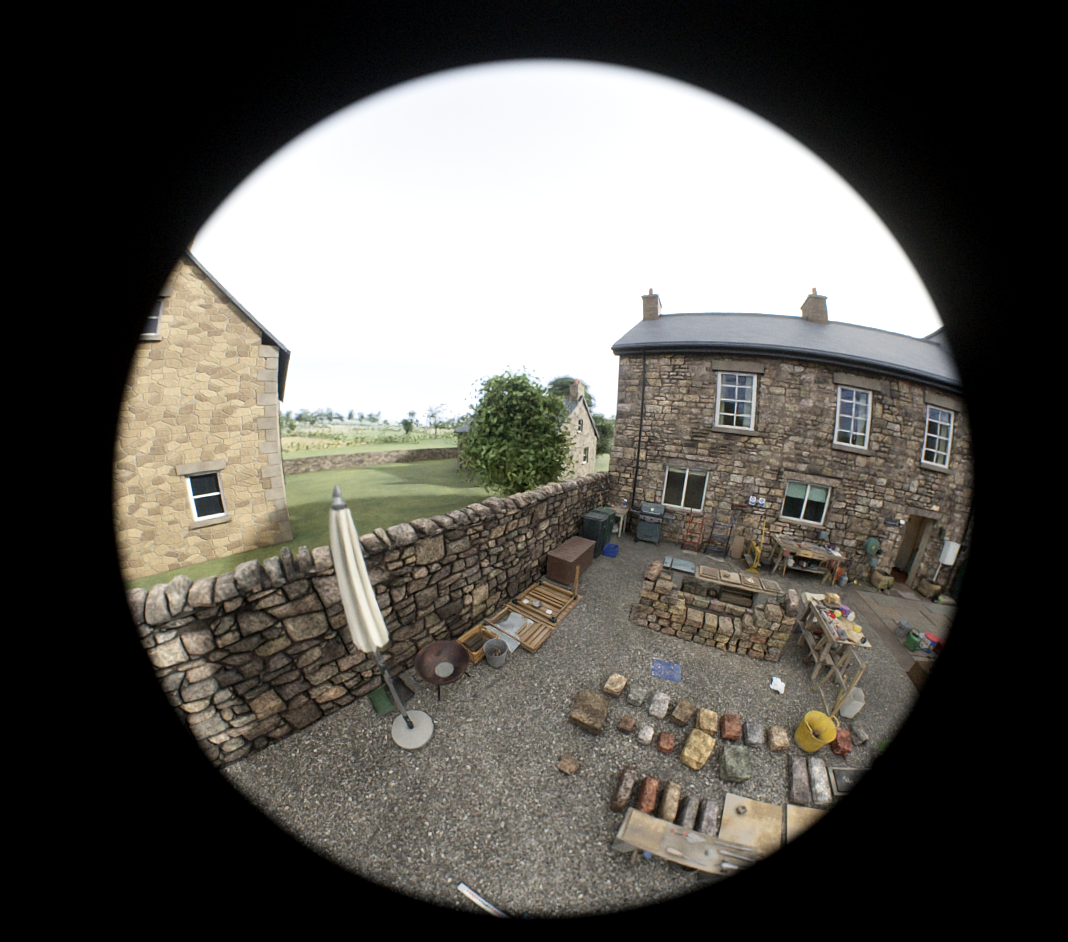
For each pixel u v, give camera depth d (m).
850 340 3.496
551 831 0.883
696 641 2.854
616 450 7.016
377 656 1.322
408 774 1.171
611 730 1.765
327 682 1.504
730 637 2.626
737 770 1.040
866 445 3.222
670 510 6.384
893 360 2.335
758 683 1.964
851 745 0.765
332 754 1.094
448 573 2.758
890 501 2.897
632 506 6.883
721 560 5.262
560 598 3.899
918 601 1.990
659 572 3.383
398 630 2.215
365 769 1.090
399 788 1.032
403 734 1.482
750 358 4.557
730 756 1.183
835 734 0.868
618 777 1.295
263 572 1.244
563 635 3.138
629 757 1.468
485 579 3.303
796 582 3.932
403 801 0.939
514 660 2.666
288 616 1.296
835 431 3.682
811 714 1.201
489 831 0.852
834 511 3.856
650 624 3.226
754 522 5.130
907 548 3.181
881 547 3.070
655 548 6.058
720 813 0.795
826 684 1.568
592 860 0.655
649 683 2.294
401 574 2.232
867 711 0.966
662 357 5.811
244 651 0.951
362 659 1.842
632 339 6.291
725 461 5.379
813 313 5.026
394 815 0.811
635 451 6.709
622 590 4.261
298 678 1.299
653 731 1.698
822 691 1.510
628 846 0.636
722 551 5.690
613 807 1.012
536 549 4.384
